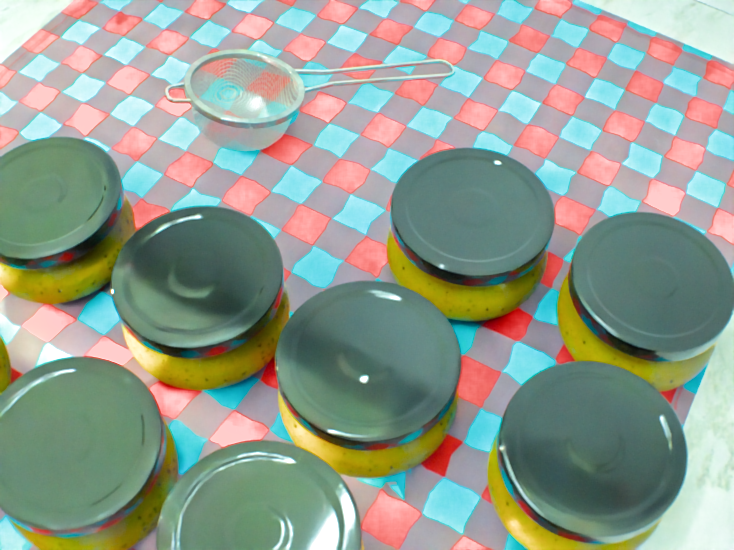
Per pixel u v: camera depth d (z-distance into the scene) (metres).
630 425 0.393
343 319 0.423
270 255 0.443
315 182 0.540
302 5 0.637
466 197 0.466
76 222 0.455
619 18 0.636
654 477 0.378
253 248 0.446
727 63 0.611
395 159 0.552
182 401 0.453
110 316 0.484
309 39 0.615
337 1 0.640
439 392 0.401
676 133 0.569
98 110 0.575
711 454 0.441
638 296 0.432
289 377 0.404
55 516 0.364
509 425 0.392
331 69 0.598
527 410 0.397
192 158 0.550
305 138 0.561
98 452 0.382
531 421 0.394
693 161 0.555
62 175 0.473
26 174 0.474
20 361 0.466
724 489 0.430
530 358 0.467
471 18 0.631
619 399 0.400
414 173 0.475
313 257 0.509
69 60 0.604
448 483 0.432
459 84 0.591
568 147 0.560
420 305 0.427
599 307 0.428
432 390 0.402
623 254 0.447
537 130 0.568
